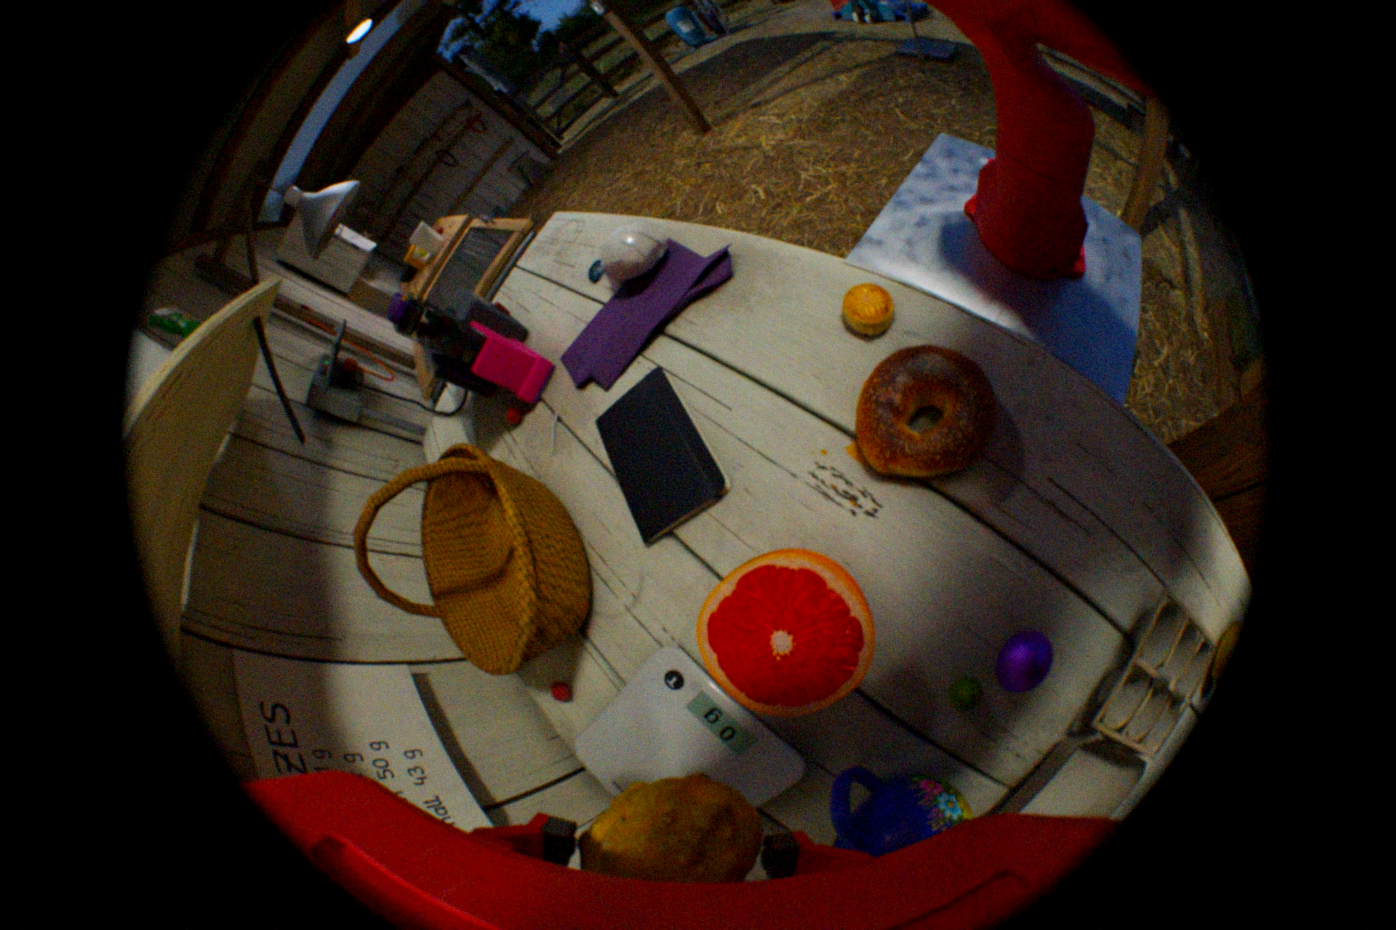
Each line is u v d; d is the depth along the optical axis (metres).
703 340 0.338
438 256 1.260
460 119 2.286
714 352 0.328
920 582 0.199
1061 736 0.092
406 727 0.178
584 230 0.527
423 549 0.338
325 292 0.856
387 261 2.492
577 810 0.223
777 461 0.273
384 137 1.770
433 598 0.303
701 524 0.289
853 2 1.424
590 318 0.437
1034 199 0.186
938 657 0.176
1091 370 0.213
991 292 0.291
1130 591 0.100
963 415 0.188
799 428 0.271
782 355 0.294
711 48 2.855
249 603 0.119
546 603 0.247
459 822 0.122
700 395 0.323
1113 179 0.522
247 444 0.233
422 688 0.250
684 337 0.350
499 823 0.157
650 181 2.050
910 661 0.185
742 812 0.079
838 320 0.277
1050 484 0.166
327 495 0.349
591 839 0.064
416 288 1.332
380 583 0.226
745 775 0.190
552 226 0.606
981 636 0.165
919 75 1.245
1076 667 0.111
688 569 0.284
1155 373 0.482
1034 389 0.185
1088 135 0.078
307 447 0.369
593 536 0.340
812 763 0.188
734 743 0.204
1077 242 0.191
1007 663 0.130
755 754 0.194
